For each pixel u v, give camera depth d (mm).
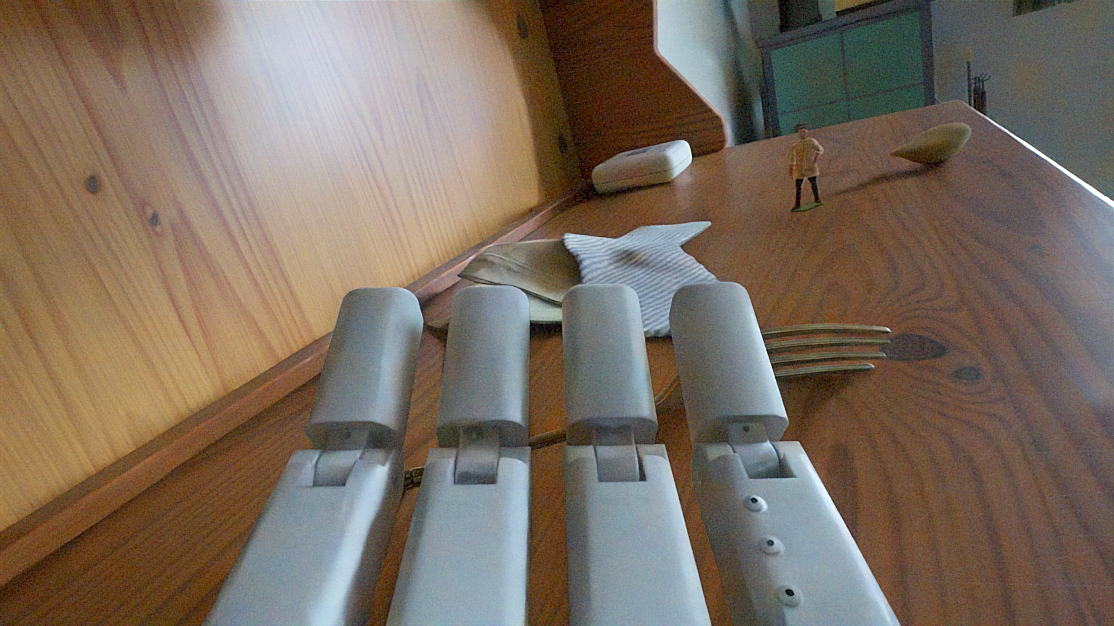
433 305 427
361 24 485
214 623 60
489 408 87
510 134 682
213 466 268
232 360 368
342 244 452
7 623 193
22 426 273
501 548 68
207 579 187
